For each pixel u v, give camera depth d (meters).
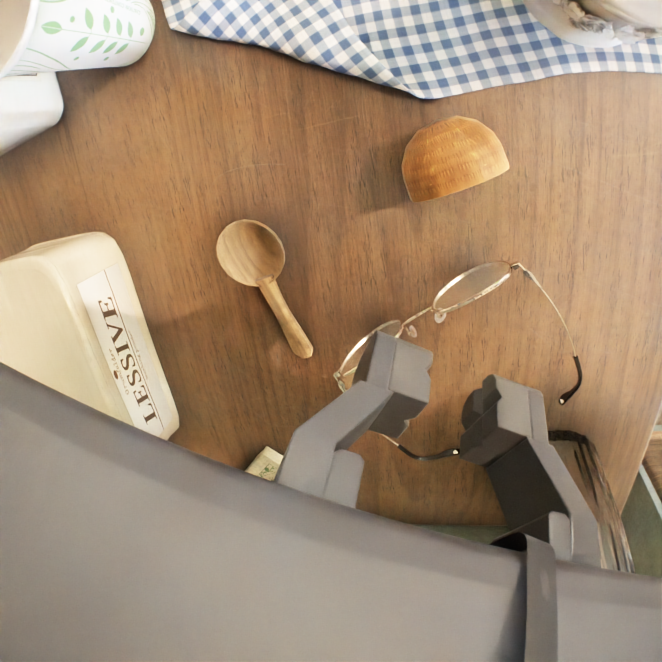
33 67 0.157
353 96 0.218
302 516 0.055
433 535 0.058
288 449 0.069
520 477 0.087
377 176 0.237
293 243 0.268
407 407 0.088
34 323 0.262
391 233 0.251
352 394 0.081
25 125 0.228
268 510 0.054
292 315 0.281
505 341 0.266
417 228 0.246
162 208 0.276
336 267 0.269
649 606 0.055
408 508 0.358
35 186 0.290
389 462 0.336
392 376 0.087
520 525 0.086
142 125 0.250
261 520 0.053
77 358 0.266
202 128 0.244
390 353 0.091
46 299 0.248
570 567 0.059
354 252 0.262
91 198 0.284
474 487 0.330
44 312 0.254
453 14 0.186
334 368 0.305
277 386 0.324
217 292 0.297
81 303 0.257
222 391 0.340
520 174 0.217
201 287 0.298
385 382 0.086
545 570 0.056
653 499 0.913
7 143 0.249
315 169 0.243
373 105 0.218
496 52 0.190
